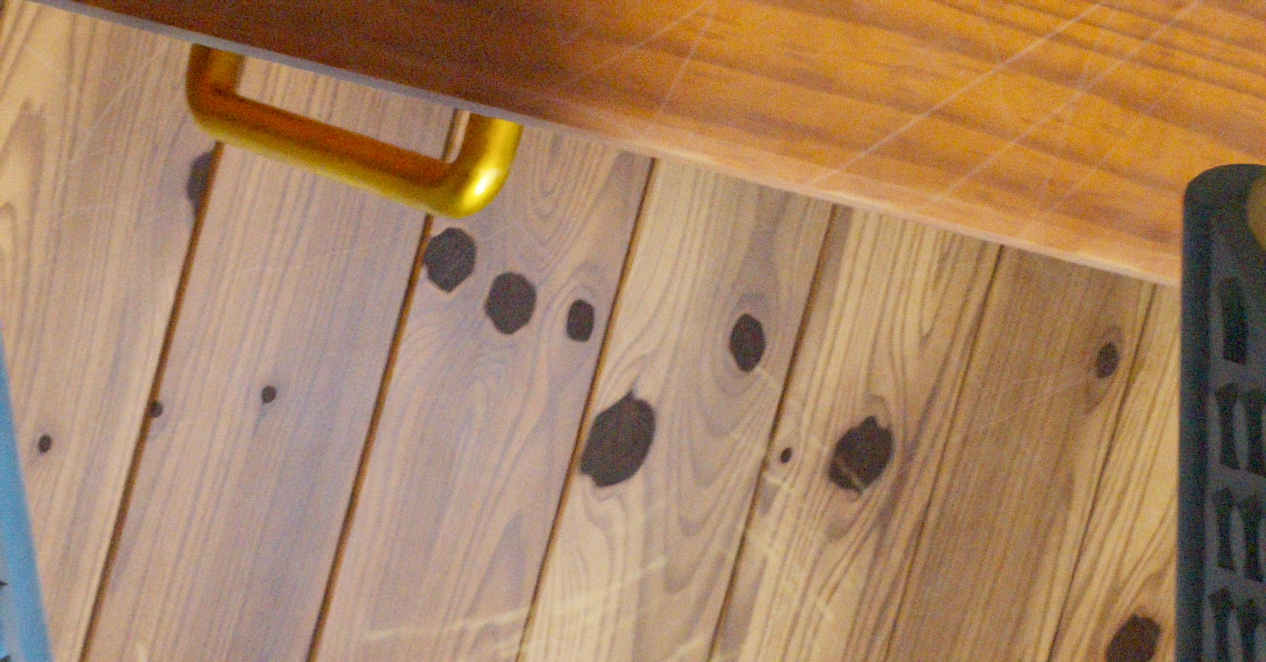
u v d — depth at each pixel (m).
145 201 1.212
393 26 0.377
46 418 1.208
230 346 1.245
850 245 1.403
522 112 0.390
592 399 1.345
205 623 1.264
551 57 0.390
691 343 1.366
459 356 1.304
